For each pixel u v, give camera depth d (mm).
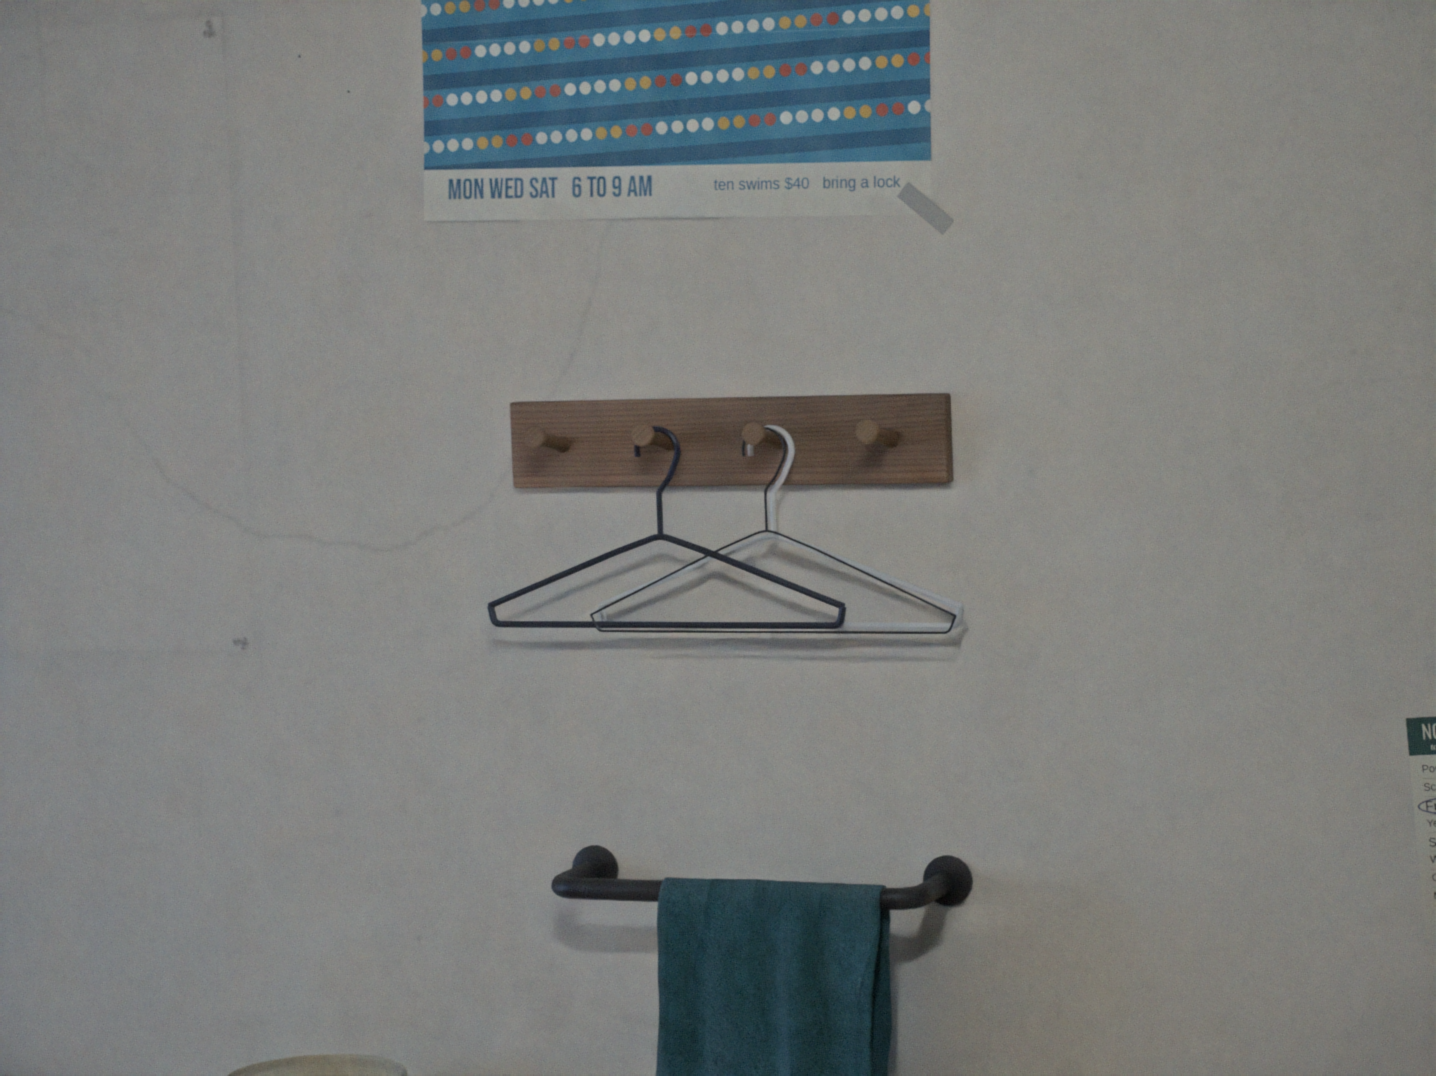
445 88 3835
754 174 3716
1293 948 3590
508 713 3879
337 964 3984
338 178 3892
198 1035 4057
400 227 3871
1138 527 3607
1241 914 3606
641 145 3758
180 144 3958
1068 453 3626
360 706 3944
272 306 3936
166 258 3978
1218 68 3534
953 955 3721
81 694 4070
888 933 3644
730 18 3708
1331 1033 3584
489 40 3810
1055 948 3680
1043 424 3632
